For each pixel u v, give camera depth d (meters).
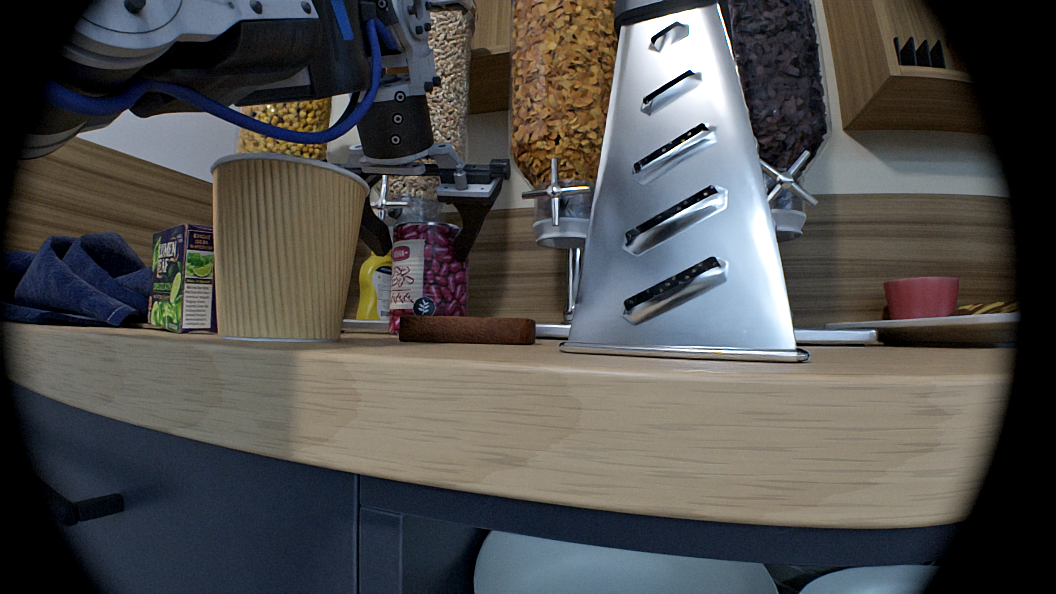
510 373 0.128
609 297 0.187
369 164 0.339
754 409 0.108
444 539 0.190
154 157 0.679
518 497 0.125
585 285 0.193
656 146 0.187
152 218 0.664
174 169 0.716
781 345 0.152
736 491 0.108
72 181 0.538
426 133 0.329
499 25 0.969
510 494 0.126
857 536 0.113
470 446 0.130
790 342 0.151
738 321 0.161
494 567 0.218
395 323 0.392
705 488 0.110
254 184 0.213
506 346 0.250
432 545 0.179
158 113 0.167
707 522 0.127
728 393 0.111
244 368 0.159
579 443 0.121
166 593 0.193
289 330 0.221
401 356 0.142
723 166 0.172
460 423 0.132
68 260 0.327
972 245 0.651
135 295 0.344
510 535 0.239
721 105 0.176
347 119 0.226
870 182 0.732
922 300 0.565
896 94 0.608
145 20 0.103
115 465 0.210
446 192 0.335
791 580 0.276
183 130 0.728
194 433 0.165
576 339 0.191
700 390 0.113
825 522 0.101
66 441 0.229
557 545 0.261
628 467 0.116
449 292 0.393
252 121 0.174
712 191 0.265
